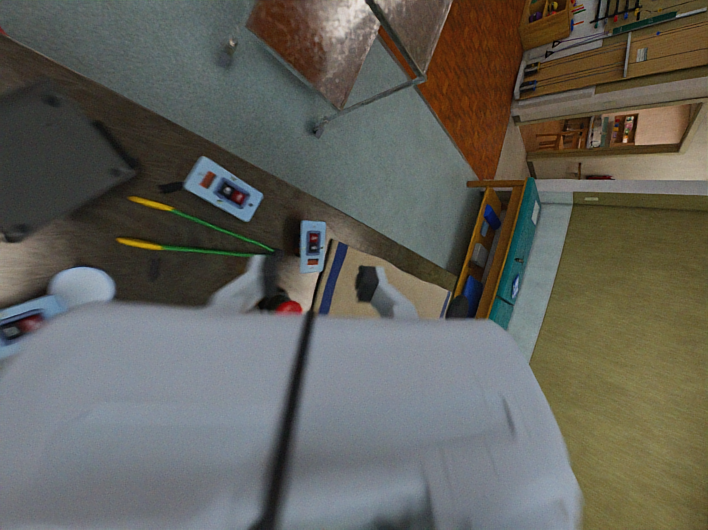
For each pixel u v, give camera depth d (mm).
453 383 89
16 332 213
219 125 1021
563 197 2418
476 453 71
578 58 2644
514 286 2325
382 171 1774
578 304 2223
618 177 3640
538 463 71
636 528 1497
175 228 342
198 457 55
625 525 1543
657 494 1485
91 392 56
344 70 1129
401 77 1711
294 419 58
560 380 2156
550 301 2404
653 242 1921
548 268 2491
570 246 2397
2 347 208
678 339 1661
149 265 320
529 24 2928
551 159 3914
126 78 768
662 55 2085
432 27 786
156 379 64
